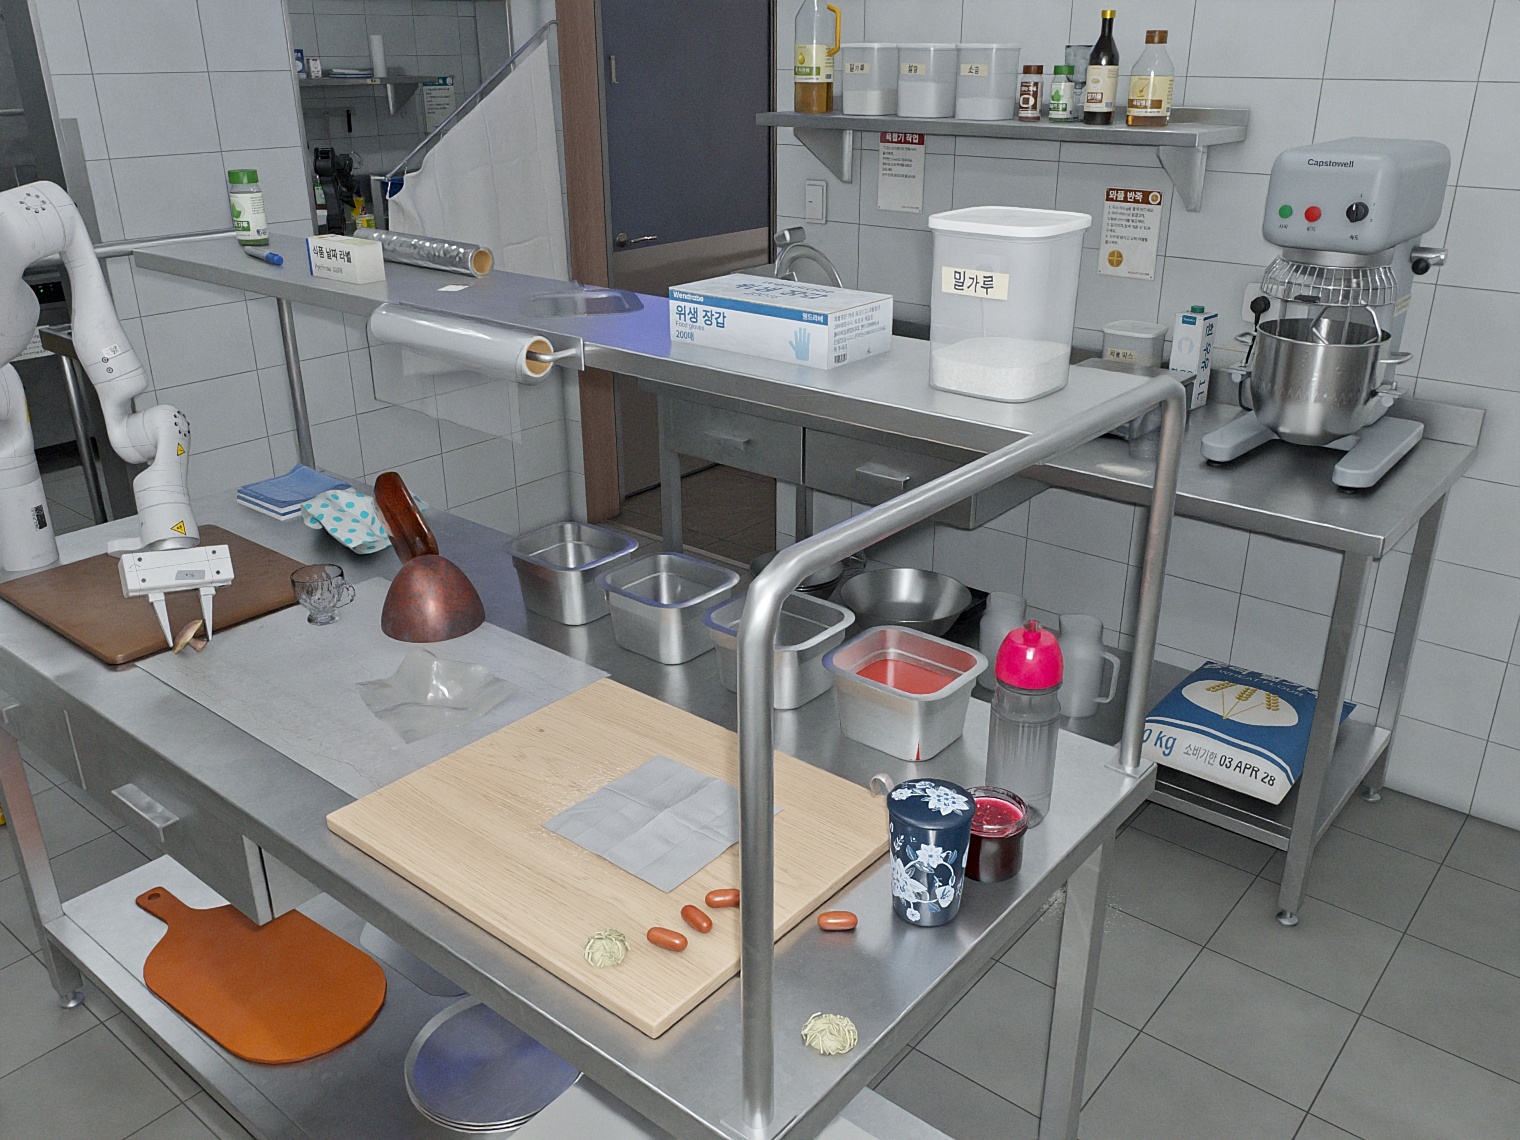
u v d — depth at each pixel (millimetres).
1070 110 2884
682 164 4756
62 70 3044
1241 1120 2113
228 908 2302
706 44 4698
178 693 1661
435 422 4156
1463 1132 2090
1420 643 2898
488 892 1244
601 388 4575
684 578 1838
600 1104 1692
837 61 3412
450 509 4294
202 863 1574
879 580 3456
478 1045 1977
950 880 1200
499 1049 1969
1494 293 2589
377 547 2135
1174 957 2488
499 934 1201
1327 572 2985
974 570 3638
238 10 3331
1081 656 3262
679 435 3231
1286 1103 2147
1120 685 3115
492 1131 1826
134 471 3420
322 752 1520
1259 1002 2372
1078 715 2977
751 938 918
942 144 3287
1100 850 1511
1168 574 3250
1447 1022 2324
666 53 4554
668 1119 1033
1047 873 1303
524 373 1468
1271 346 2433
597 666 1732
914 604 3450
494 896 1238
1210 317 2867
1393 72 2584
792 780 1432
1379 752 2852
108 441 3421
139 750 1560
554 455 4605
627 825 1346
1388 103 2607
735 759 1474
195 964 2163
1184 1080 2194
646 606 1704
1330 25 2631
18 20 3006
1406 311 2592
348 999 2084
